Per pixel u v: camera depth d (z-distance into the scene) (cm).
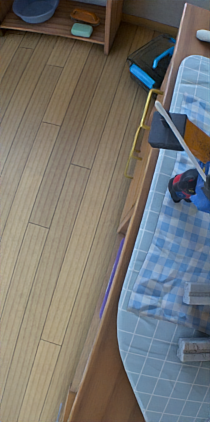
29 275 121.8
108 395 45.3
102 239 123.8
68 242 123.6
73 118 130.7
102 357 46.3
